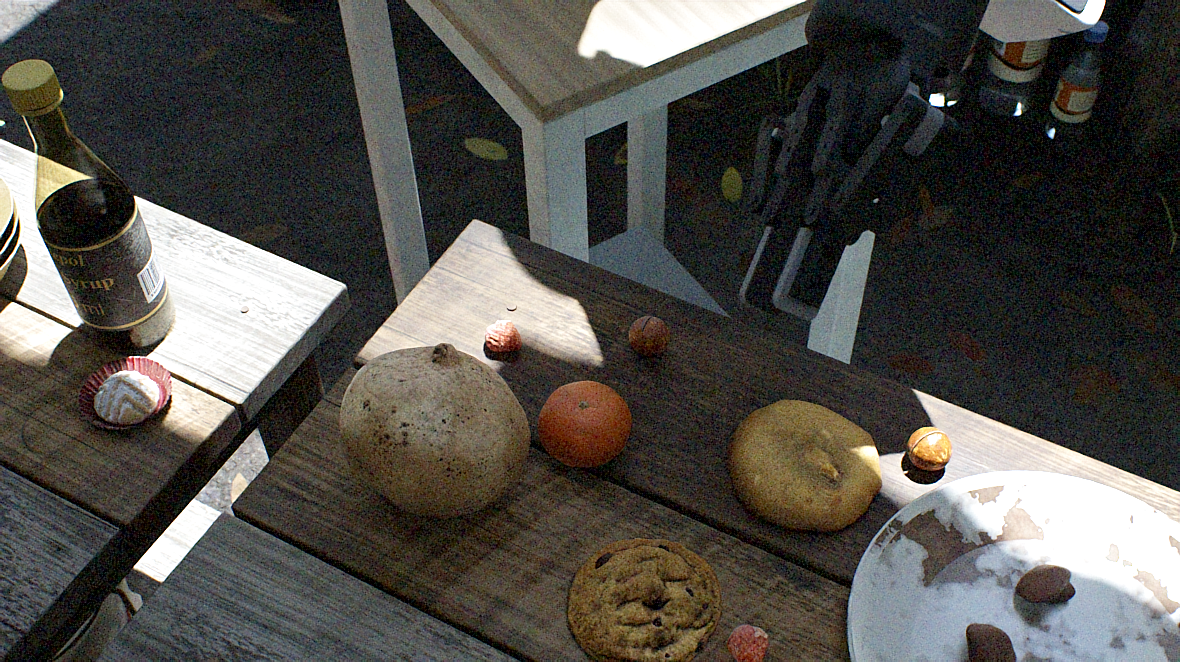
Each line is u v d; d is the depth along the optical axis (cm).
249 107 232.2
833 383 81.8
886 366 192.7
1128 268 203.7
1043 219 210.7
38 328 101.8
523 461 73.4
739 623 71.5
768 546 74.7
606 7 110.0
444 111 230.6
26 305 103.8
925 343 195.3
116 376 95.4
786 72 232.3
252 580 73.7
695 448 78.9
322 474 78.2
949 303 200.2
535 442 79.5
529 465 78.4
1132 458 181.7
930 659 69.5
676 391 81.6
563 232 113.1
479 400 71.5
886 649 69.4
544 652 70.6
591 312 85.9
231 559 74.6
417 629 71.6
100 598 97.2
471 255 89.3
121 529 91.4
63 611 87.8
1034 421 185.9
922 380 190.9
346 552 74.8
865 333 196.8
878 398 81.0
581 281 87.7
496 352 83.9
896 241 208.4
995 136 224.0
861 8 59.8
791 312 60.3
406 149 150.7
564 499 76.8
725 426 79.9
